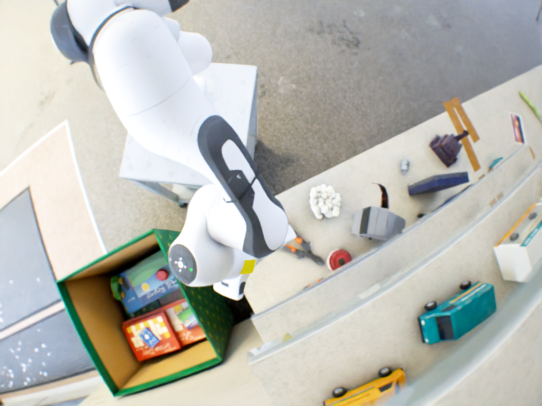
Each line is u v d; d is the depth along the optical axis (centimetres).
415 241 60.6
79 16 27.1
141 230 176.6
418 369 35.1
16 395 149.0
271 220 46.8
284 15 200.7
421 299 36.4
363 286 58.9
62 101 184.3
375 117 193.4
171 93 32.6
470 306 31.4
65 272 169.4
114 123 184.1
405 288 36.5
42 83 185.4
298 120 190.1
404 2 210.7
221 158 37.5
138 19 26.8
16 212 171.0
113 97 31.1
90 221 175.0
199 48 60.5
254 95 116.5
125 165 94.1
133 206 178.2
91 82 187.1
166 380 101.3
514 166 64.7
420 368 35.1
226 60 193.3
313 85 193.9
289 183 184.8
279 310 57.5
